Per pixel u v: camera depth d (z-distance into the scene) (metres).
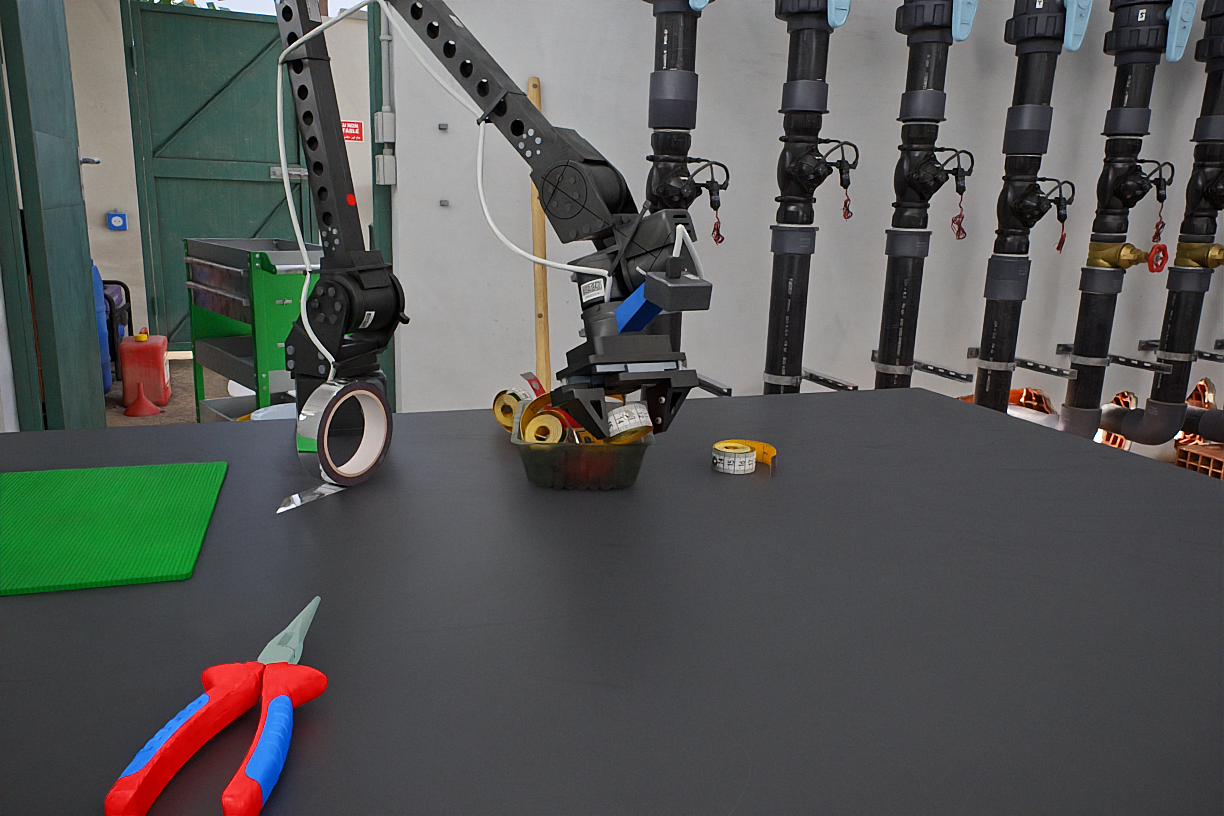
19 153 2.333
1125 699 0.539
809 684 0.541
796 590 0.671
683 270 0.825
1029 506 0.880
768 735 0.488
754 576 0.693
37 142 2.387
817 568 0.712
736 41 2.717
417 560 0.701
